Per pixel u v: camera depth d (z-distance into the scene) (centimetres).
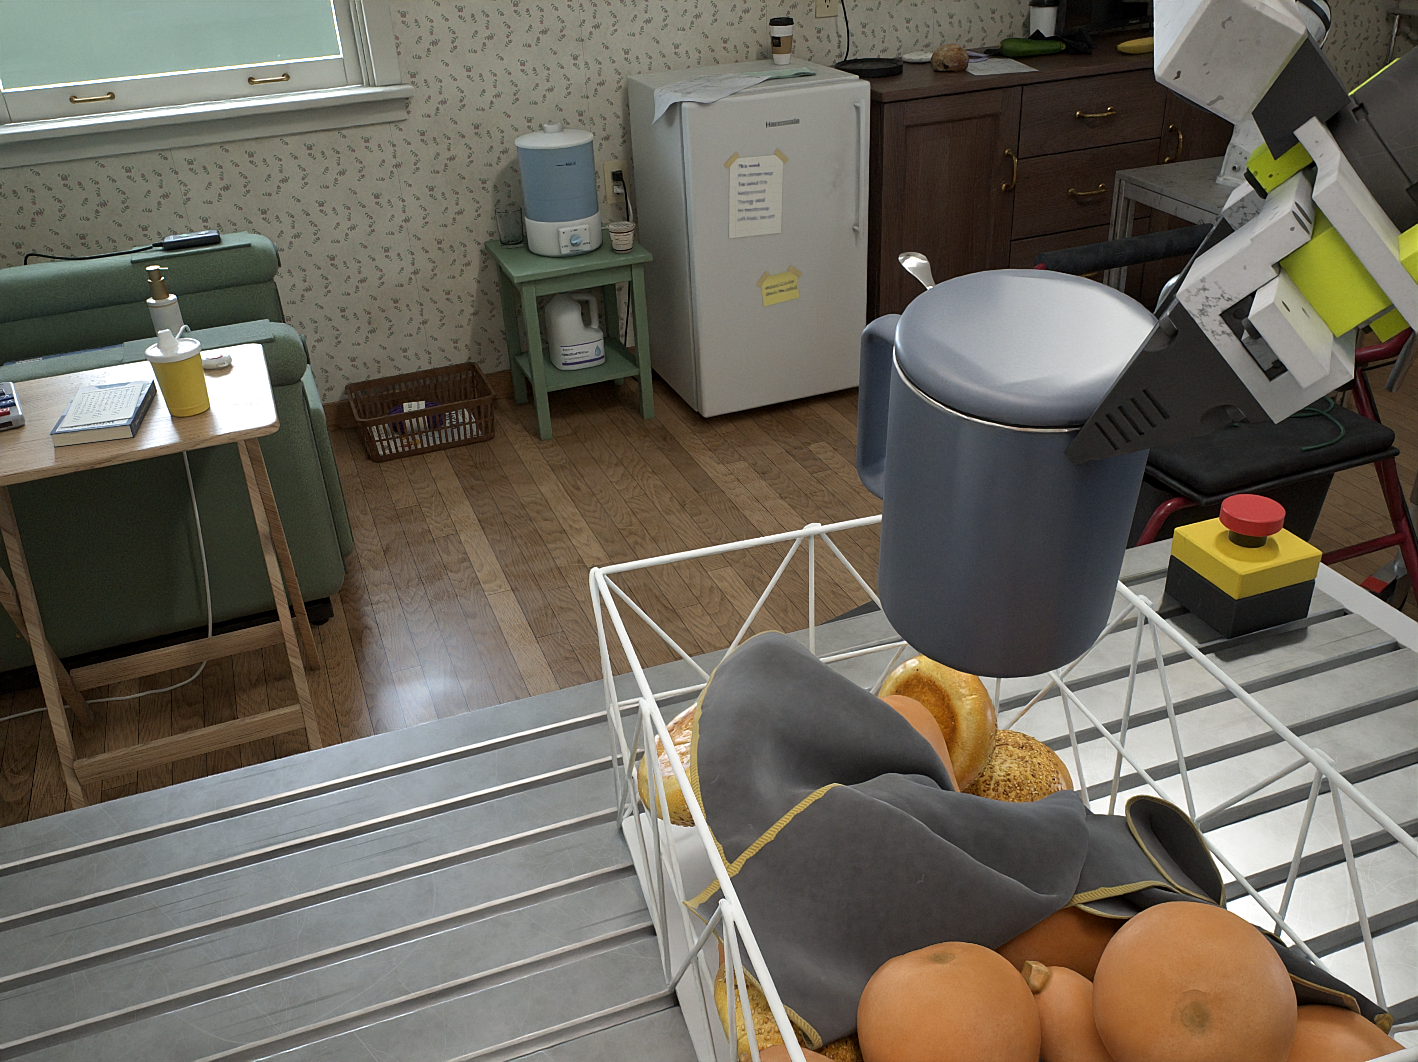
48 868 69.0
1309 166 34.0
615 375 321.6
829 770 58.0
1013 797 65.3
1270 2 28.3
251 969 61.9
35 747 218.6
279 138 296.8
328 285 316.8
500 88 310.5
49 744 219.2
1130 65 320.9
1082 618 41.6
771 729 56.7
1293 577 81.6
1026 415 35.5
